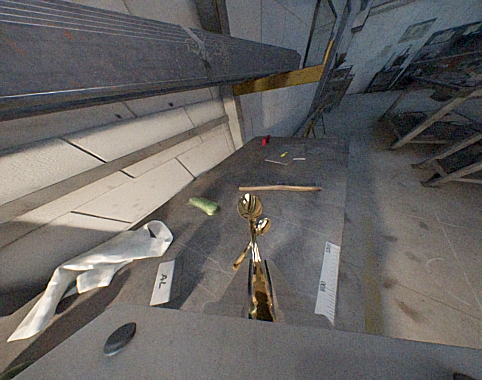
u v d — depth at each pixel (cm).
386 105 321.8
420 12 325.0
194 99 47.7
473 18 303.9
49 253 32.4
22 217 26.7
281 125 159.7
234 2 44.8
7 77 7.0
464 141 102.2
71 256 36.6
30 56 7.2
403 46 375.5
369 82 466.6
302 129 285.6
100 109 29.4
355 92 506.4
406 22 343.8
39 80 7.7
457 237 80.1
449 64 340.8
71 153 28.6
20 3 6.9
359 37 396.2
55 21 7.6
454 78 133.2
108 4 24.6
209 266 26.5
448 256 73.7
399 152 159.3
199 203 36.8
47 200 27.1
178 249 30.7
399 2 326.2
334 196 35.5
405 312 60.4
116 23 9.8
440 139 140.0
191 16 36.2
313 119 160.4
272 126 133.1
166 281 22.8
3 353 21.2
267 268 9.0
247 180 48.5
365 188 123.3
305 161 52.2
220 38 17.5
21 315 25.2
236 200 40.8
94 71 9.2
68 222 33.0
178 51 12.9
